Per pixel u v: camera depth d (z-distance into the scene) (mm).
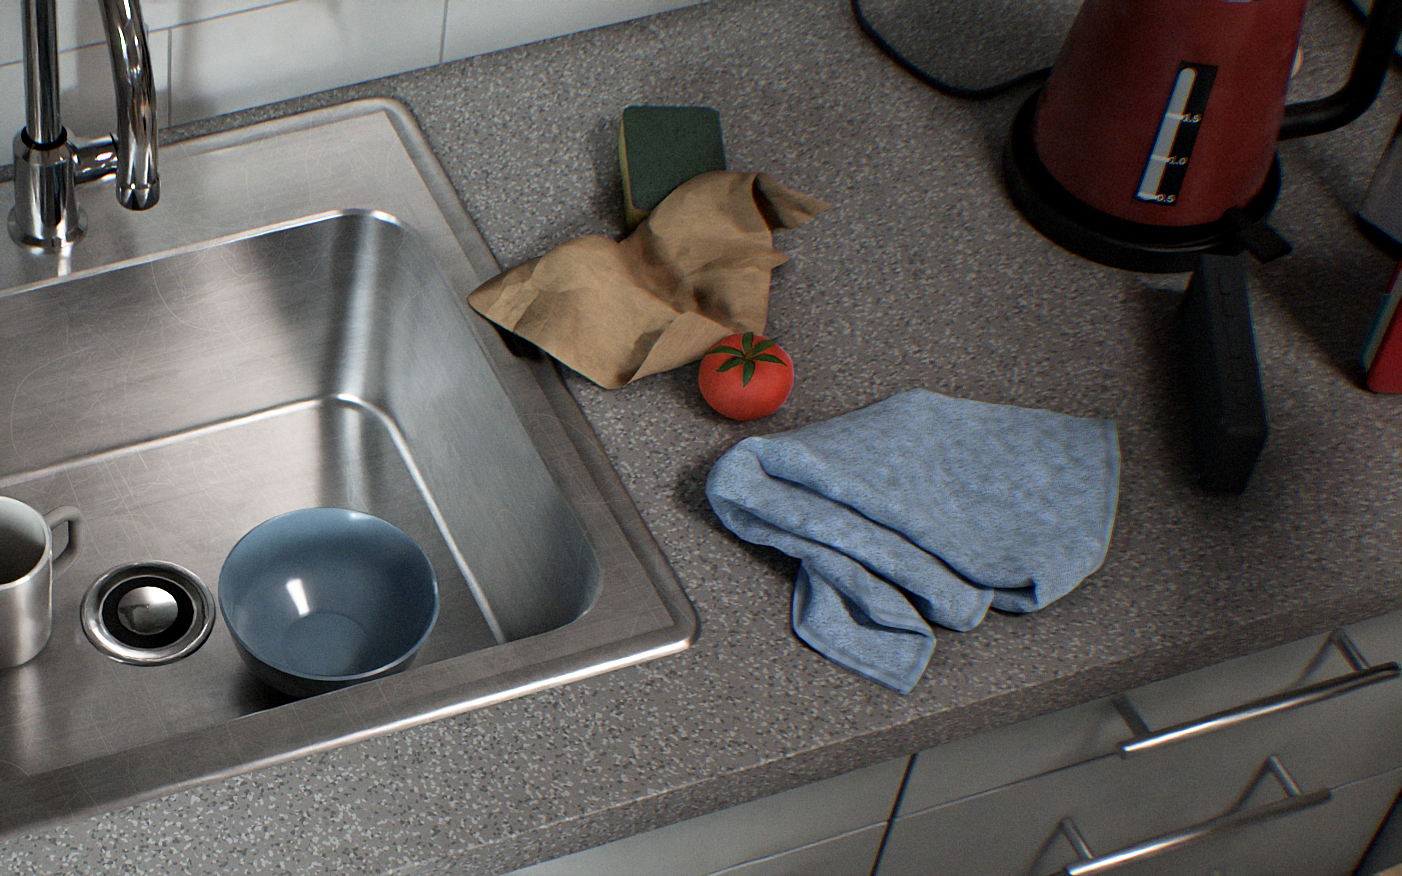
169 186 2046
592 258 1934
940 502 1854
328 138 2077
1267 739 2059
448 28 2102
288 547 2023
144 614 2035
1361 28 2161
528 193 2049
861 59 2135
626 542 1860
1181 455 1912
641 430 1920
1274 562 1860
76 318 2023
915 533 1821
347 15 2060
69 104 2036
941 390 1944
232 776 1752
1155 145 1946
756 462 1855
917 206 2046
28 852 1719
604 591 1837
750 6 2169
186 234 2019
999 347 1967
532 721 1779
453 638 2030
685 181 2013
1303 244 2028
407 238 2032
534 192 2050
